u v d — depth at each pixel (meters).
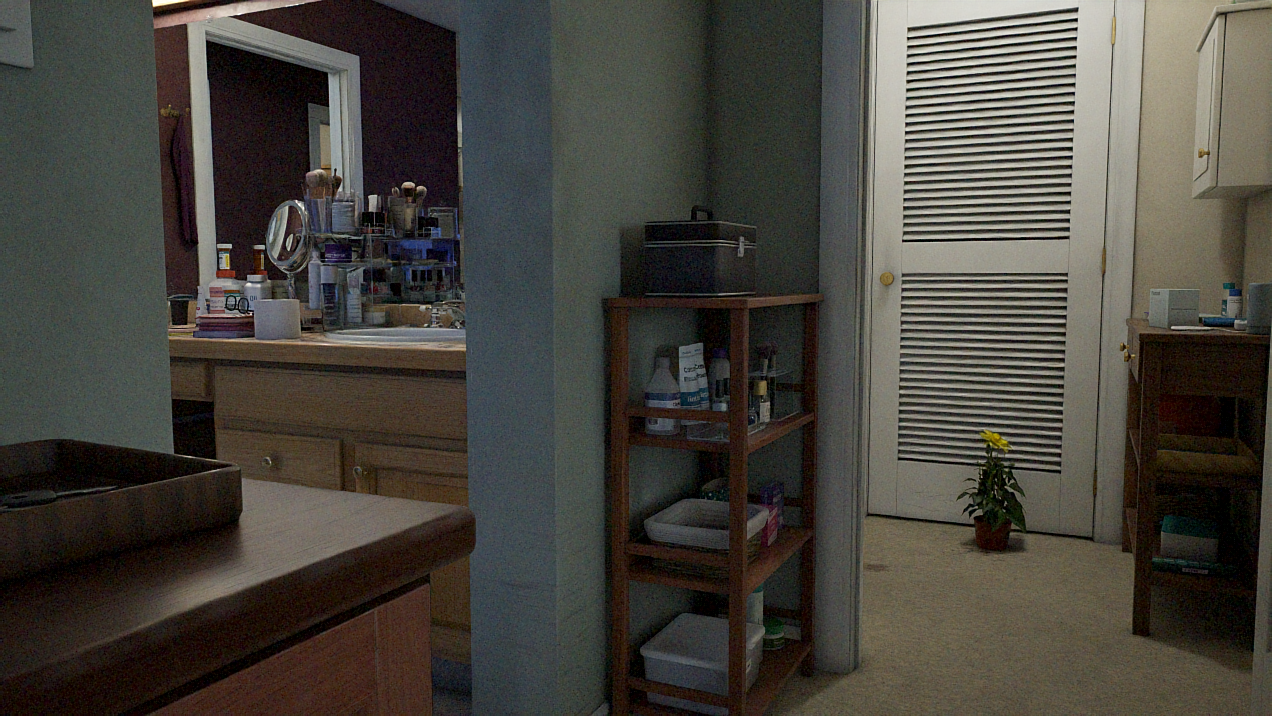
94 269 0.823
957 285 3.559
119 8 0.836
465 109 1.741
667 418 1.816
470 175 1.748
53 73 0.785
